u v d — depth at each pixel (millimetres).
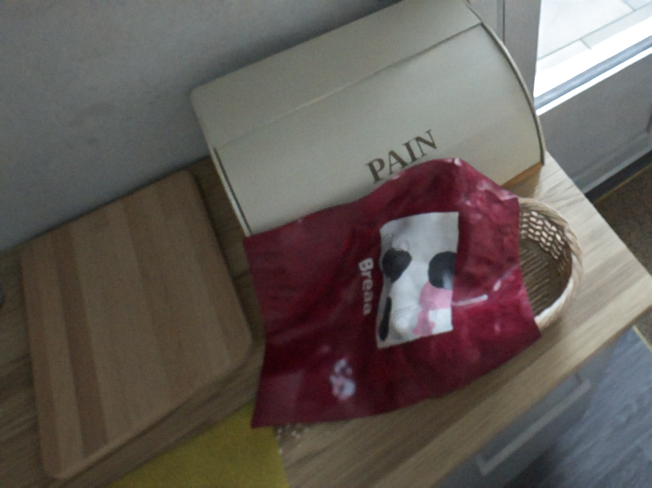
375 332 608
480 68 723
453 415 587
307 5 748
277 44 759
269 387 587
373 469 554
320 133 642
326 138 640
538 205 677
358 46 723
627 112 1641
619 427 1327
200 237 701
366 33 740
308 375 601
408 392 567
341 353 624
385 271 636
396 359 573
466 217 637
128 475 546
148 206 730
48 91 619
